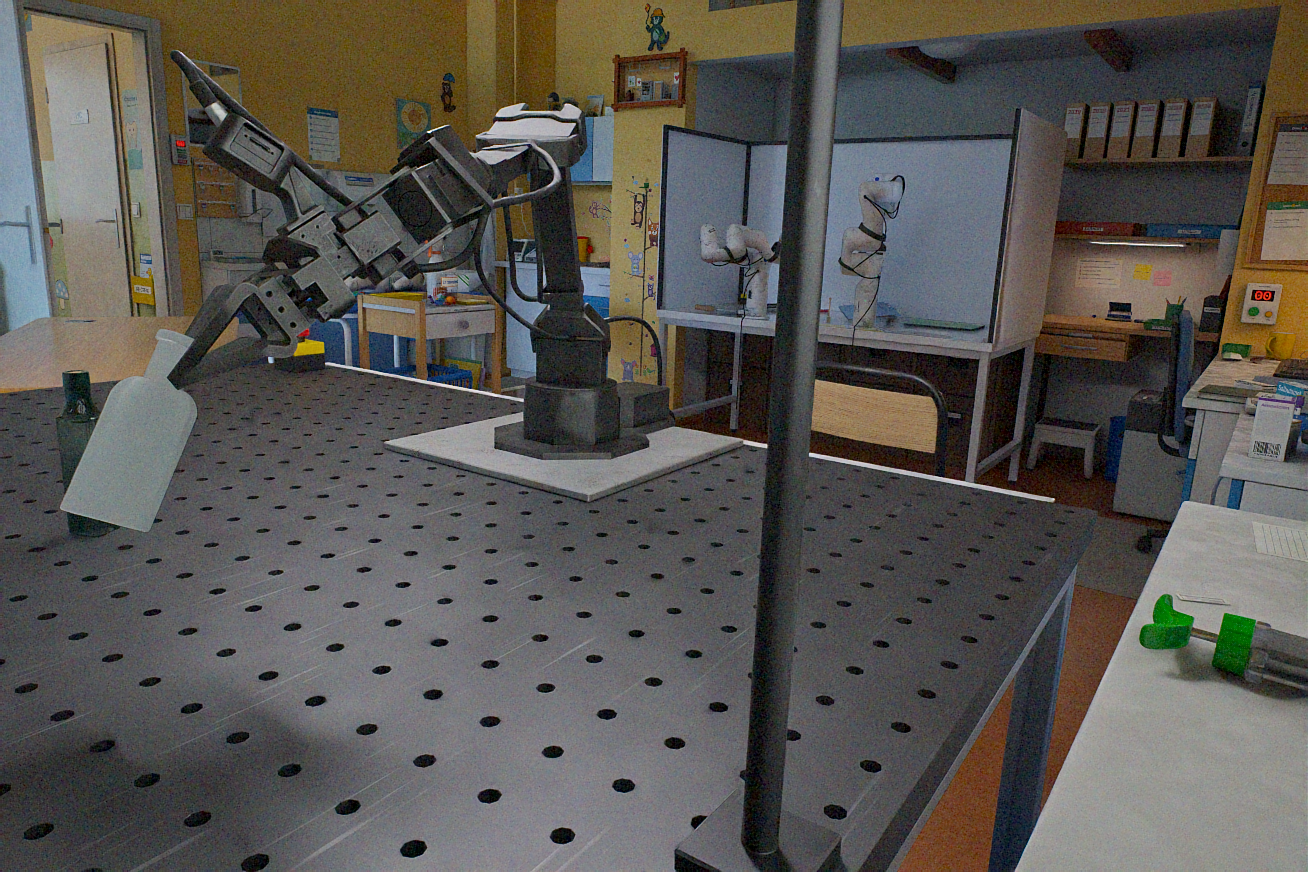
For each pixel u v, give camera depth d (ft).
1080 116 13.449
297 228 1.937
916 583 2.506
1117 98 14.087
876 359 14.956
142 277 16.053
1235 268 10.909
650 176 15.834
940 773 1.754
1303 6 10.129
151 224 15.269
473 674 1.910
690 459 3.663
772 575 1.238
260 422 4.148
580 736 1.693
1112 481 13.855
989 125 15.283
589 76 20.181
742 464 3.720
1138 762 1.473
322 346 5.614
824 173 1.117
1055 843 1.266
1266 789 1.412
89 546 2.551
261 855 1.352
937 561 2.684
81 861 1.321
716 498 3.233
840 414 6.557
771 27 14.013
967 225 13.428
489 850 1.376
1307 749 1.530
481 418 4.408
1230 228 12.696
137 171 15.929
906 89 16.019
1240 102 13.159
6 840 1.359
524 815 1.461
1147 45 13.341
